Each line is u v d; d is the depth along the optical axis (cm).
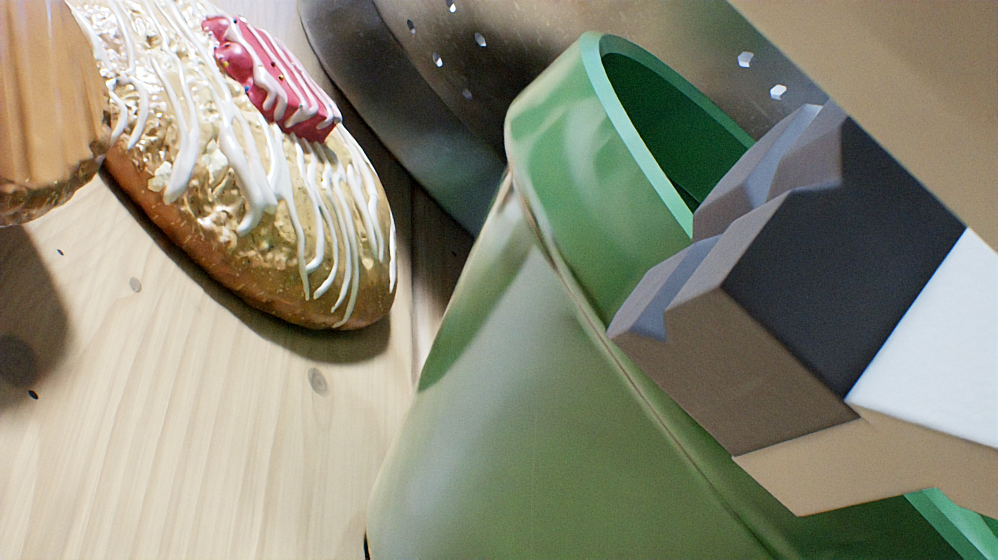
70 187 28.6
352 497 34.3
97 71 31.4
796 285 9.3
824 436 9.7
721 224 10.8
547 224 28.1
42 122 28.7
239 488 31.1
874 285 9.5
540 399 28.5
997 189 5.6
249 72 38.8
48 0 31.5
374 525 32.6
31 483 26.4
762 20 5.8
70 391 29.1
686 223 26.7
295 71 39.8
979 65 5.2
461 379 30.5
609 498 27.6
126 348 31.5
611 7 45.4
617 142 27.9
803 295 9.3
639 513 27.3
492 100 50.0
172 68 37.2
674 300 9.8
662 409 26.3
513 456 29.0
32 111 28.7
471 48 49.2
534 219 28.5
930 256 9.6
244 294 36.4
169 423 30.8
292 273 36.9
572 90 29.6
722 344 9.6
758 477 10.6
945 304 9.3
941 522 25.4
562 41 46.5
